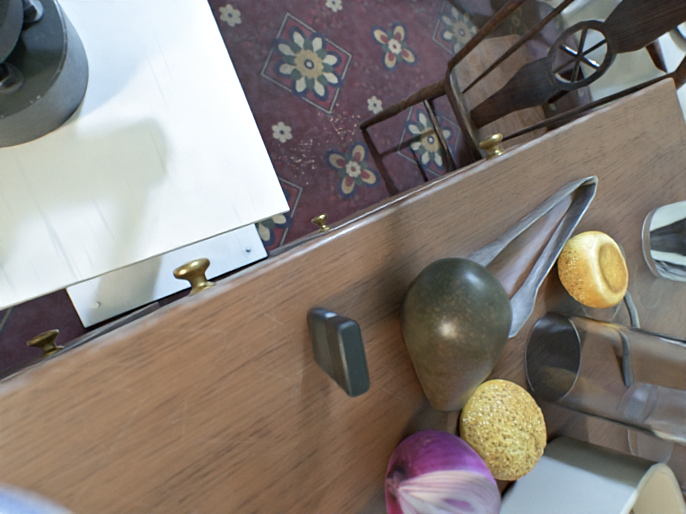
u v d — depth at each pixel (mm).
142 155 310
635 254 345
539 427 220
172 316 165
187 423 164
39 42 247
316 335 178
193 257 966
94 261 290
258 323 182
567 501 216
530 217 265
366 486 202
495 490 172
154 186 312
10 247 267
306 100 1159
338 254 204
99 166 295
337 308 202
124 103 306
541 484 236
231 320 176
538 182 287
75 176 288
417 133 1354
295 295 191
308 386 191
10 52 230
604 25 521
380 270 216
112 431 151
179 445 162
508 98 742
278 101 1116
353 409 202
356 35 1261
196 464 165
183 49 330
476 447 214
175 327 165
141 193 308
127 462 153
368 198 1239
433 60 1414
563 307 291
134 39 313
